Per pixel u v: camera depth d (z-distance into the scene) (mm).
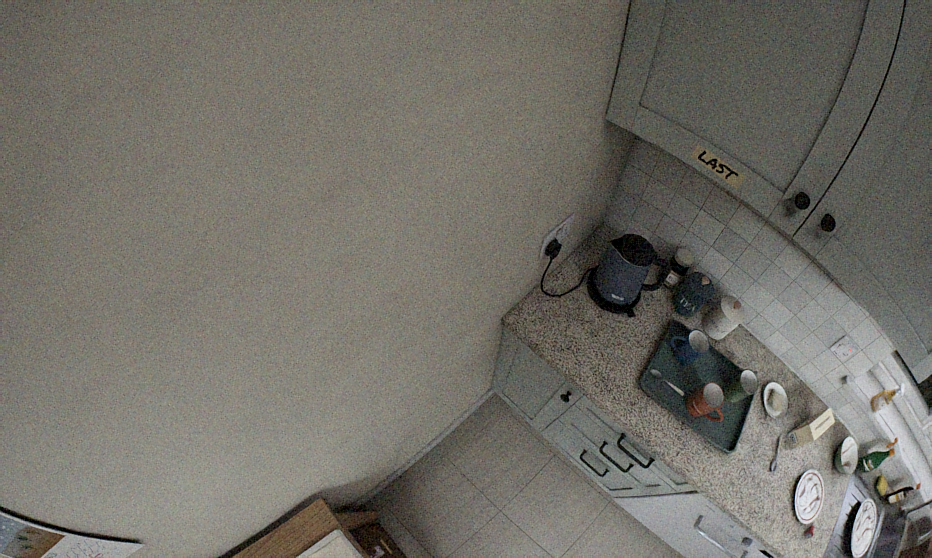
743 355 860
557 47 420
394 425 931
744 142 460
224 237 260
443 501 1392
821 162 336
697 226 921
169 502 366
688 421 736
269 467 554
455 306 712
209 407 351
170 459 331
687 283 921
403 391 805
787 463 602
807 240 424
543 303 1027
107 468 236
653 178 965
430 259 532
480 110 401
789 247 671
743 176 491
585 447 1136
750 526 520
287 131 249
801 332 723
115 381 221
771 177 446
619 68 575
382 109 304
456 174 449
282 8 178
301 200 302
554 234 867
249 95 205
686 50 448
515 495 1398
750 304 872
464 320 799
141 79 135
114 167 151
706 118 500
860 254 325
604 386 852
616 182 1069
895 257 246
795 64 293
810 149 349
